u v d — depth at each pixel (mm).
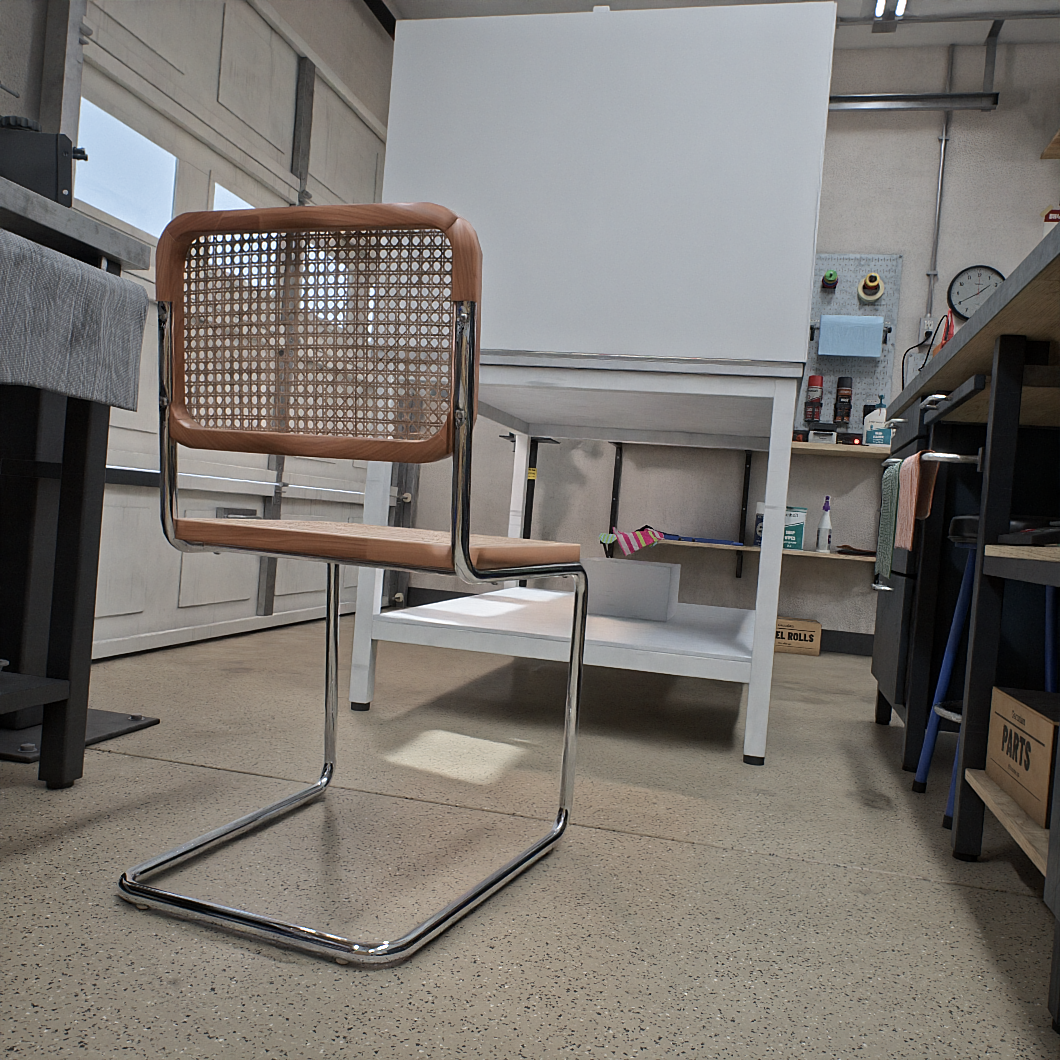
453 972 1064
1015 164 4286
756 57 2130
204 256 1199
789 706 2921
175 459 1232
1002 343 1580
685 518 4612
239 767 1791
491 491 4836
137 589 2885
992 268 4268
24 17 2334
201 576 3207
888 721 2750
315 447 1134
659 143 2179
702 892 1360
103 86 2568
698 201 2158
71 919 1116
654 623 2716
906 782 2095
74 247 1509
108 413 1602
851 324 4273
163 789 1624
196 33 2950
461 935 1159
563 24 2233
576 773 1944
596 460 4713
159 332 1207
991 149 4309
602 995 1040
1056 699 1466
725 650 2227
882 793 1985
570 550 1417
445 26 2301
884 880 1469
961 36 4263
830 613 4457
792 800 1876
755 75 2130
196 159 2990
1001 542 1530
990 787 1468
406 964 1074
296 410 1170
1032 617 2168
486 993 1024
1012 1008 1087
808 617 4479
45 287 1314
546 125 2241
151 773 1708
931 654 2183
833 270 4360
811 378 4399
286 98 3480
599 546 4708
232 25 3119
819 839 1645
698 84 2159
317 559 1239
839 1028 1011
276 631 3629
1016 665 2175
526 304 2250
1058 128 4247
